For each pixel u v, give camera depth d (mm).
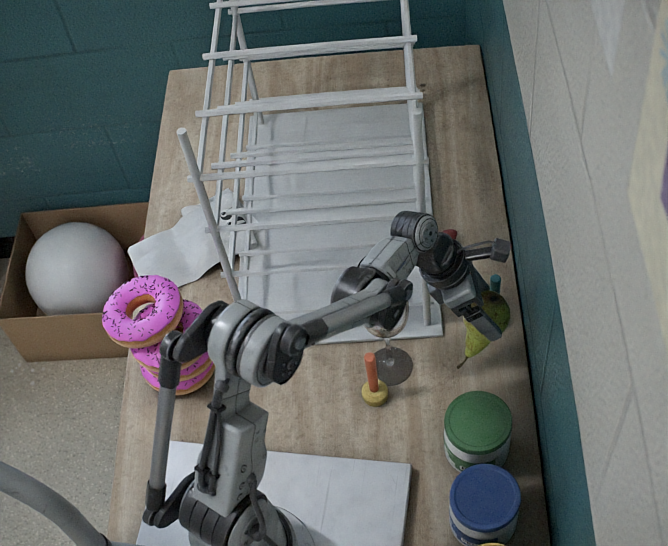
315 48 1116
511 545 1076
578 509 881
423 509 1113
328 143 1399
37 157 2207
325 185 1414
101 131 2141
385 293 889
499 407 1095
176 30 1902
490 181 1395
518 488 1034
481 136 1449
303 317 844
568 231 852
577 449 872
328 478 1129
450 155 1432
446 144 1446
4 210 2367
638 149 562
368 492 1113
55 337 2227
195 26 1895
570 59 770
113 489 1166
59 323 2177
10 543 2046
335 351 1252
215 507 864
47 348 2269
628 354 636
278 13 1872
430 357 1233
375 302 864
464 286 1051
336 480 1126
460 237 1340
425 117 1484
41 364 2319
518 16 1073
